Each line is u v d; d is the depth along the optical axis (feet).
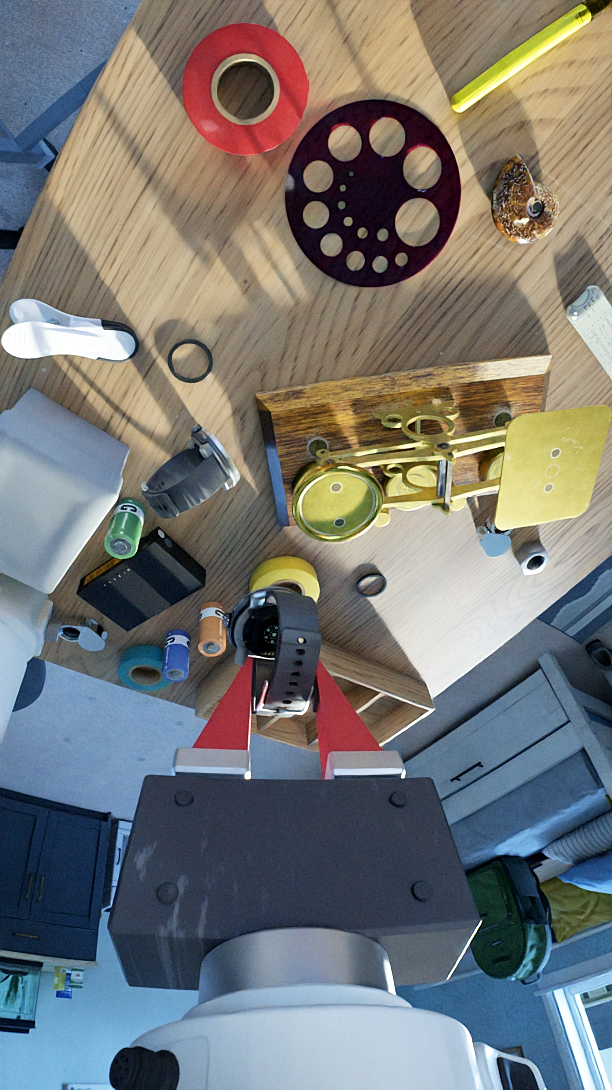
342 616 1.708
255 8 0.710
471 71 0.801
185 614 1.619
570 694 5.772
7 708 1.175
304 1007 0.269
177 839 0.460
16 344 0.886
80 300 1.002
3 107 2.368
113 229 0.925
